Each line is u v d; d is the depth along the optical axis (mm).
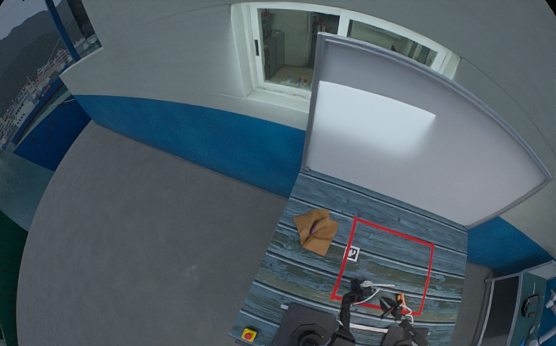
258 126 1279
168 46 849
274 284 985
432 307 785
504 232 787
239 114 1240
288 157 1465
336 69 630
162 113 1632
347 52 545
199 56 879
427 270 925
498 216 743
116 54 988
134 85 1344
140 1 529
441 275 885
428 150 729
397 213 1146
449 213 1019
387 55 465
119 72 1215
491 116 359
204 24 672
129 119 2140
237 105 1165
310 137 1012
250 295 956
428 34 358
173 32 744
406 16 350
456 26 256
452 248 963
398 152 847
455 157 656
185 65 972
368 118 768
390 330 753
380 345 729
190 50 851
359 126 833
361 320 836
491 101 360
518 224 607
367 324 818
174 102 1388
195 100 1271
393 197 1198
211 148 1880
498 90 299
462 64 355
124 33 771
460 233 1006
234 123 1354
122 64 1098
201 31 716
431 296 827
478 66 307
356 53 533
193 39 773
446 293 809
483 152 518
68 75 1591
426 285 874
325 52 582
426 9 281
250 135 1411
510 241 785
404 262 979
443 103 499
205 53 849
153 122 1901
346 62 584
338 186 1269
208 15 620
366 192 1237
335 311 884
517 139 307
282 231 1138
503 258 1031
